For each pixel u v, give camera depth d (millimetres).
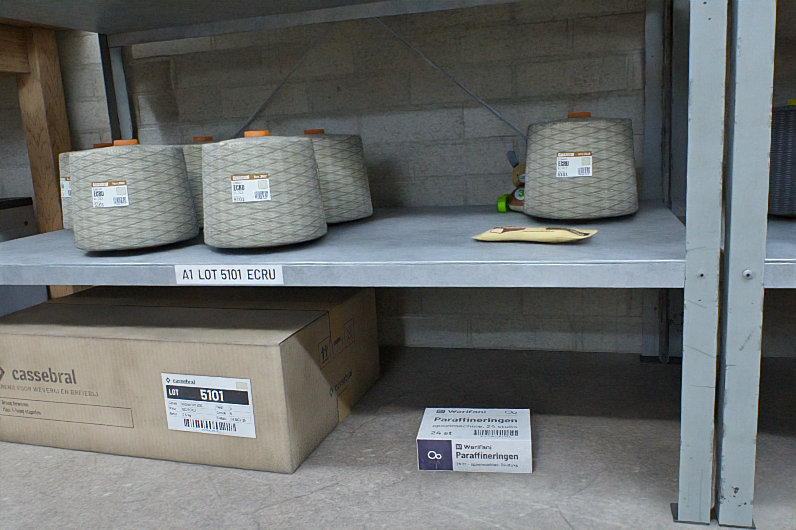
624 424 1065
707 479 776
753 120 688
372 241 993
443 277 816
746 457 759
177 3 1243
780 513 802
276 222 923
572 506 847
